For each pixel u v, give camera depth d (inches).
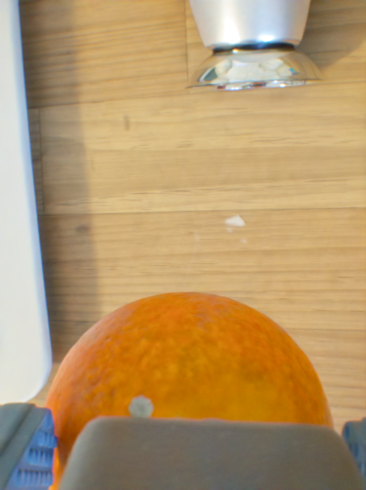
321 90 9.33
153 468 2.19
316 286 9.64
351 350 9.57
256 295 9.94
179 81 9.97
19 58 10.11
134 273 10.53
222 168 9.90
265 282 9.88
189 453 2.32
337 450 2.39
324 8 9.18
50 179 10.83
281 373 5.58
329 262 9.55
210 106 9.86
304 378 5.77
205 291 10.19
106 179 10.52
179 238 10.23
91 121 10.50
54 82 10.63
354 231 9.39
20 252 10.33
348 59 9.16
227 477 2.15
